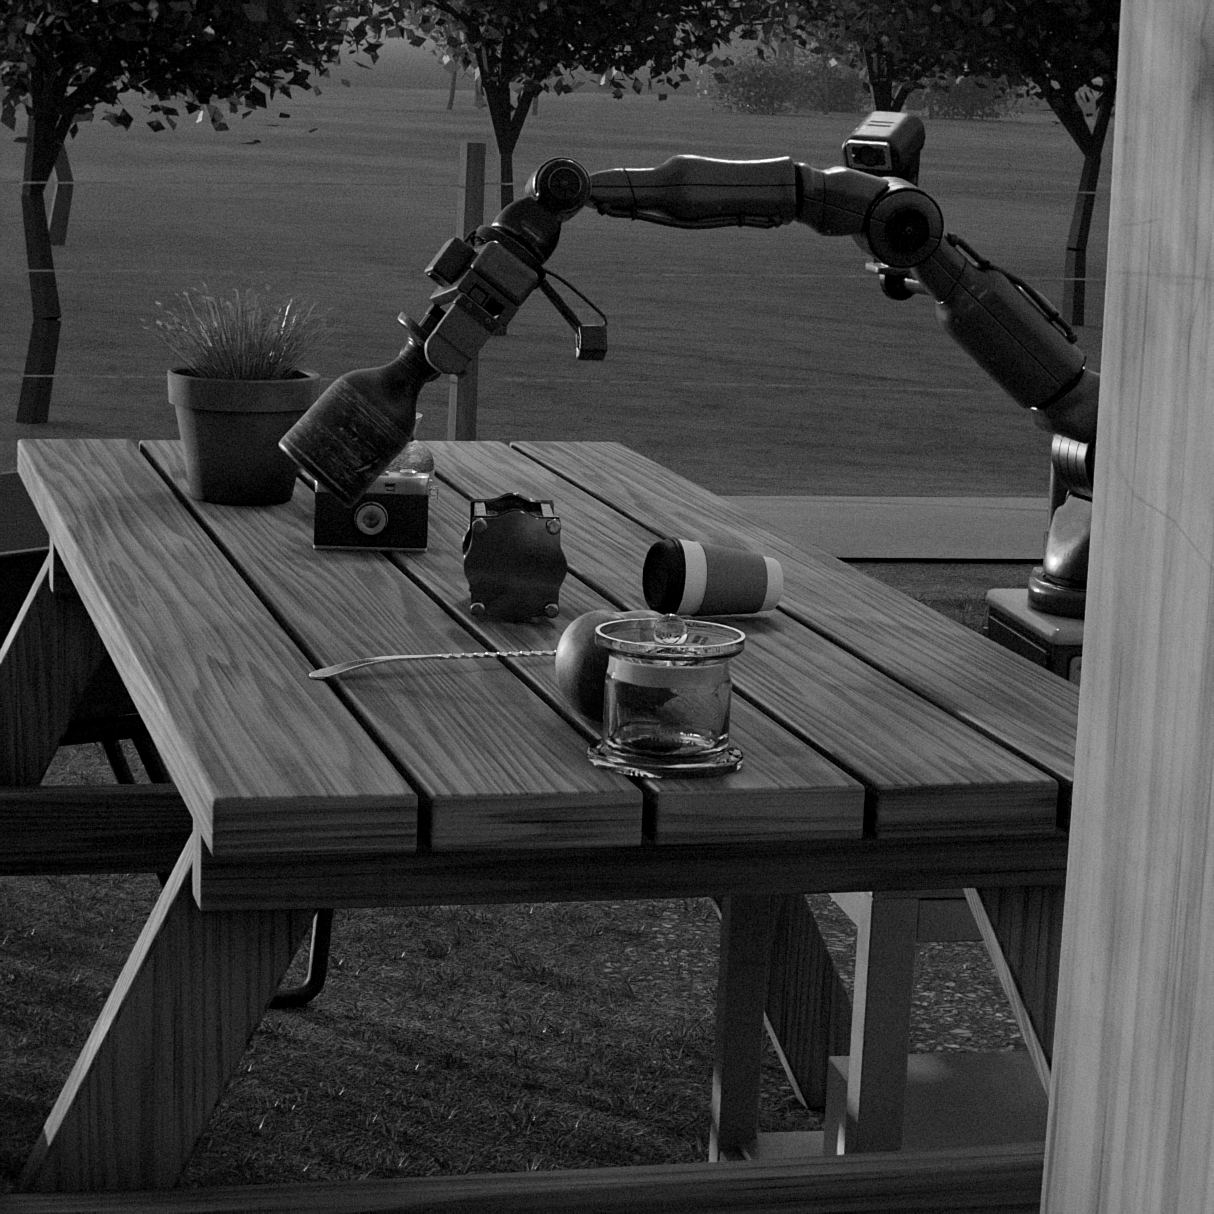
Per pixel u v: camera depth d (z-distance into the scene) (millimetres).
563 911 4498
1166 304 497
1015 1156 2372
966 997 4162
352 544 2911
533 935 4372
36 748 3385
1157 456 501
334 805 1988
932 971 4275
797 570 2904
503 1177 2290
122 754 4344
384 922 4360
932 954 4355
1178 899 495
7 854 3353
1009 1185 2360
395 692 2305
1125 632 514
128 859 3388
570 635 2205
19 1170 3385
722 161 2666
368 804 1993
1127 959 514
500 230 2620
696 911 4525
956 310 2733
